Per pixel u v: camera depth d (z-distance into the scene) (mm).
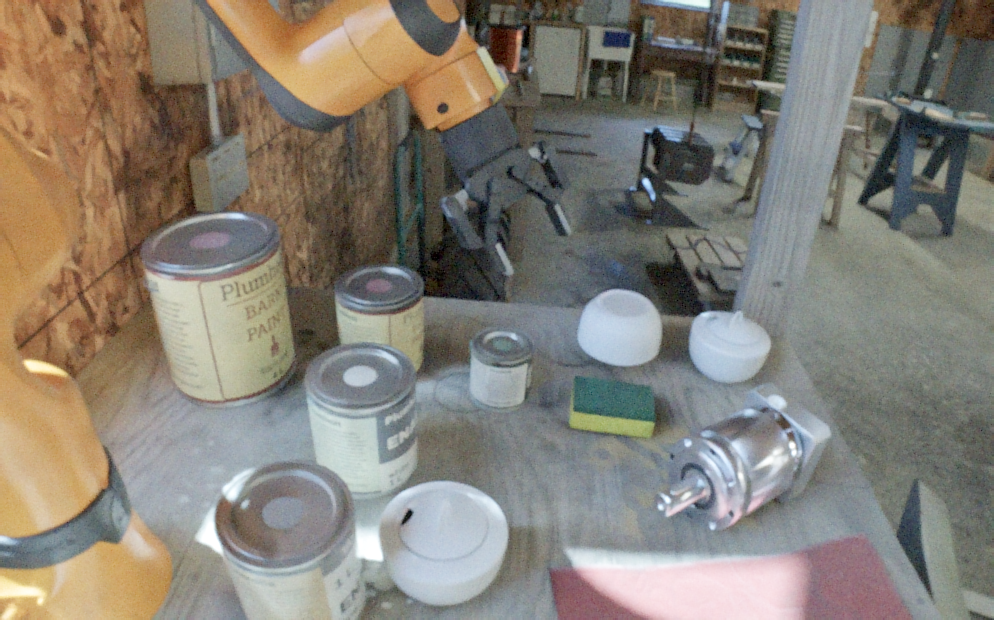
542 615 507
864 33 676
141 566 468
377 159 2558
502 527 518
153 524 560
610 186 4479
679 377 822
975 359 2660
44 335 691
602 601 518
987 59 6430
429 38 476
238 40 465
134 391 735
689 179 3831
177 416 702
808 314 2983
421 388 780
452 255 1978
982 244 4079
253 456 657
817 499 625
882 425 2220
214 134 1066
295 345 847
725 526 557
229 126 1176
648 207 4152
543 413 749
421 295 754
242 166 1167
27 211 344
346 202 2134
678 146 3729
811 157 767
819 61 702
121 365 780
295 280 1673
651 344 780
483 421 732
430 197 3191
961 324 2966
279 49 488
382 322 721
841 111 730
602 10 7260
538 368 829
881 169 4369
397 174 1886
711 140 5959
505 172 630
